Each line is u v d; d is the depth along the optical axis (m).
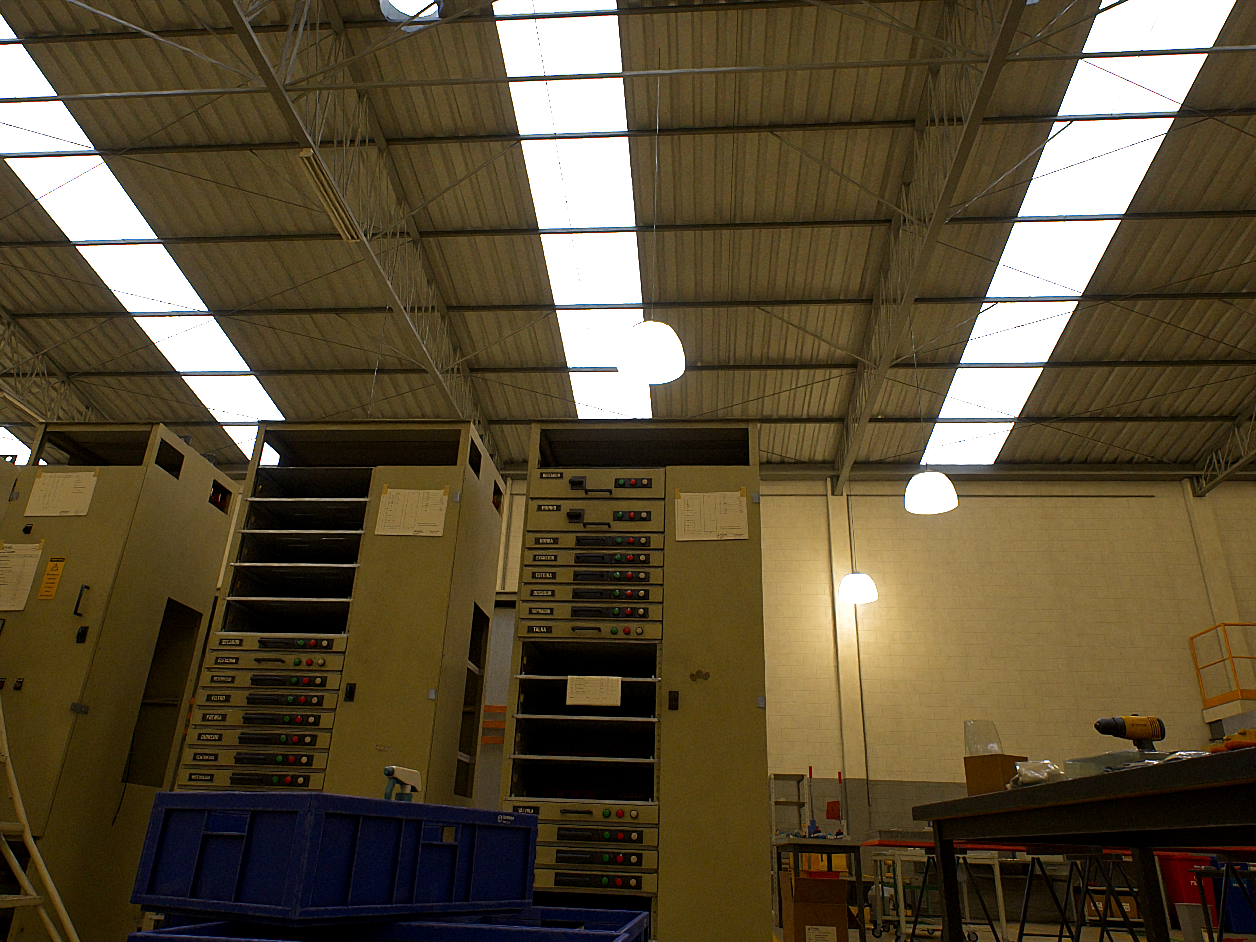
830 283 11.761
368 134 10.078
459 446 3.903
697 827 3.164
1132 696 13.725
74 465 4.367
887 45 8.883
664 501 3.710
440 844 1.434
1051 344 12.564
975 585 14.644
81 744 3.569
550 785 3.670
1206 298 11.497
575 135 9.831
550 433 4.034
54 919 3.420
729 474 3.716
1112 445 14.428
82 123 10.190
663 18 8.730
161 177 10.815
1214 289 11.493
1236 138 9.611
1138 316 11.992
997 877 7.810
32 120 10.141
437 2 8.158
